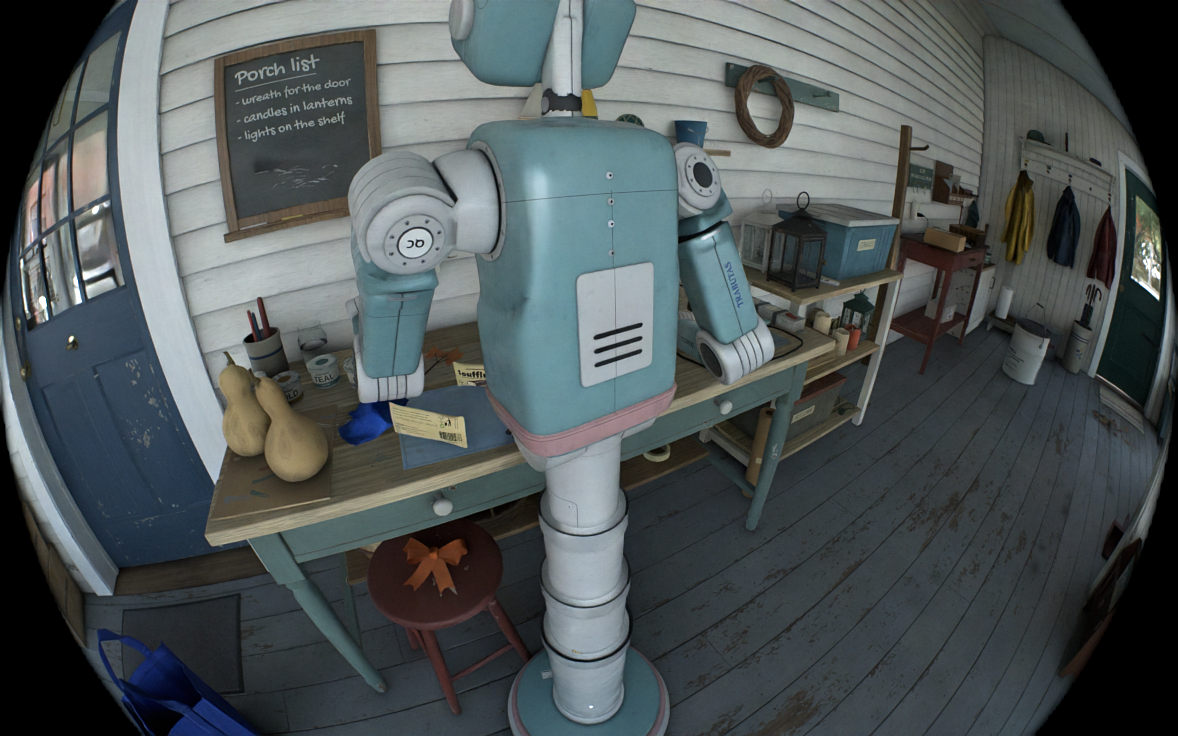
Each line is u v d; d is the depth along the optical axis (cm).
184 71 63.6
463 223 32.9
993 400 211.1
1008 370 236.3
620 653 64.5
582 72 37.6
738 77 136.6
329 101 86.1
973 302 265.8
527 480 84.2
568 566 54.1
